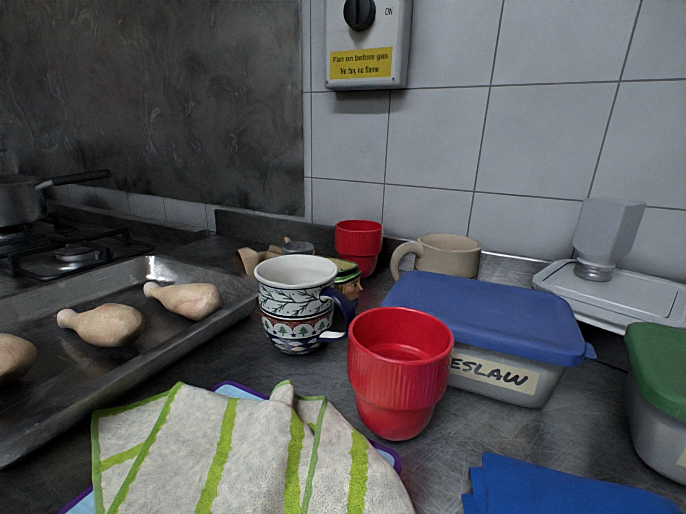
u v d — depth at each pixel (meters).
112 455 0.251
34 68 0.958
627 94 0.426
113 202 0.987
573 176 0.476
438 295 0.364
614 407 0.315
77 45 0.849
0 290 0.560
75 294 0.467
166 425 0.273
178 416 0.280
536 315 0.328
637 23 0.404
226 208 0.793
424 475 0.248
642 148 0.435
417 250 0.455
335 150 0.626
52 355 0.366
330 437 0.251
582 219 0.410
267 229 0.735
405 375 0.229
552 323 0.314
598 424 0.296
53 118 0.988
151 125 0.816
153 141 0.829
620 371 0.364
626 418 0.303
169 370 0.350
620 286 0.402
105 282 0.500
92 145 0.943
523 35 0.455
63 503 0.224
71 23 0.835
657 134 0.425
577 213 0.487
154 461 0.243
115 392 0.296
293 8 0.578
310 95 0.616
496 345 0.287
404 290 0.373
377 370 0.234
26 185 0.780
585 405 0.316
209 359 0.368
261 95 0.656
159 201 0.893
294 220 0.715
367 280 0.576
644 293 0.385
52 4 0.846
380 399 0.241
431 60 0.513
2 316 0.402
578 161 0.469
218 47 0.667
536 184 0.499
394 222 0.616
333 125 0.613
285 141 0.662
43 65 0.935
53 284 0.444
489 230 0.547
